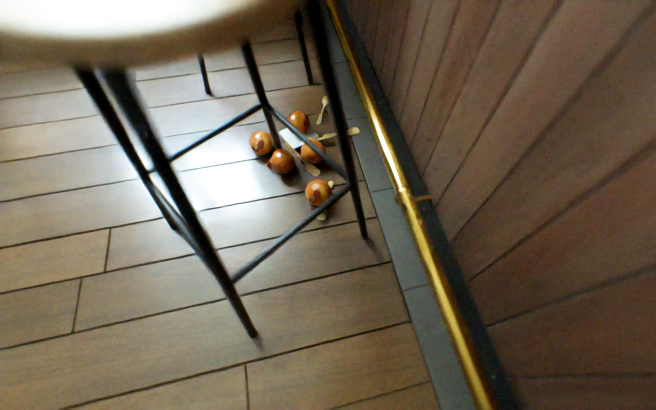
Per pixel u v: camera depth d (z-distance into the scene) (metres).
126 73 0.256
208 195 0.934
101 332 0.743
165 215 0.798
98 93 0.460
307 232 0.882
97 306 0.772
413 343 0.745
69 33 0.213
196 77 1.189
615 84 0.326
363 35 1.125
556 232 0.437
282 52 1.273
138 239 0.860
